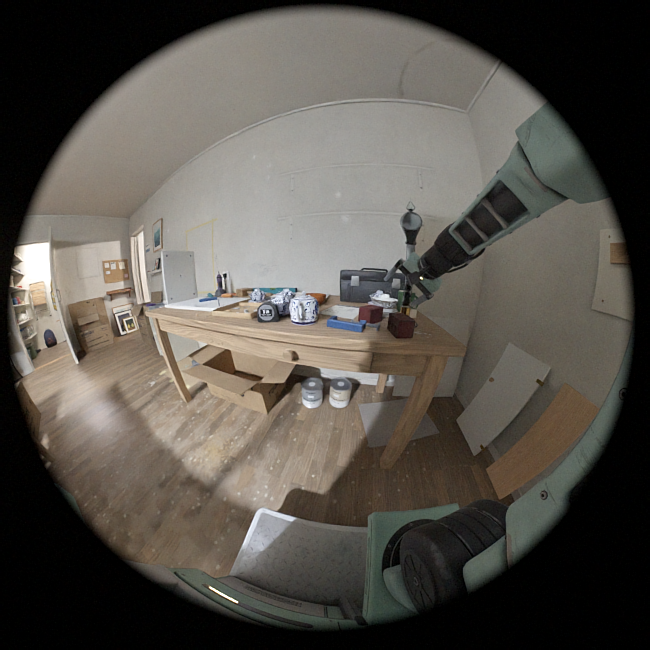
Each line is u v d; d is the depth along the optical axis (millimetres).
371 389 1201
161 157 784
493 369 654
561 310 247
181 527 192
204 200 1153
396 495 425
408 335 378
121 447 366
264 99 557
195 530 206
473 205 125
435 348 335
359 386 1247
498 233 121
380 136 695
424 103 466
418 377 436
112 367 974
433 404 949
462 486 362
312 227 1032
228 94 429
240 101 524
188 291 917
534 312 397
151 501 224
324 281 1126
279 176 956
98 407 488
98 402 524
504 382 510
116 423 478
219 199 1117
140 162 681
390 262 978
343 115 679
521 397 377
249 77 336
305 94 554
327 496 458
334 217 977
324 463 626
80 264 916
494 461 398
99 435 328
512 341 535
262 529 241
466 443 577
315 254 1085
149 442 494
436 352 337
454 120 465
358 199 900
